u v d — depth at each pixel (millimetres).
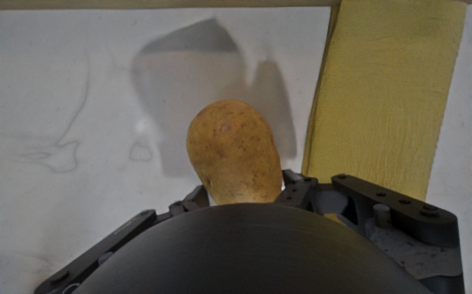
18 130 201
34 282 208
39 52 197
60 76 197
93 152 199
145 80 194
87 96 197
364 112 179
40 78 198
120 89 196
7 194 205
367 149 180
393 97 177
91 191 201
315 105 185
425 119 179
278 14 187
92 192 201
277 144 193
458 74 184
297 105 190
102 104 197
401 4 172
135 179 199
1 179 204
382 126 179
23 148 202
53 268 207
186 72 193
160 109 195
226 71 191
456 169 188
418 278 56
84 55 195
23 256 207
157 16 191
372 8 174
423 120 179
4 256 208
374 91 178
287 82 190
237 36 189
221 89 192
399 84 177
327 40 182
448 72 178
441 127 187
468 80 184
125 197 200
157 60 193
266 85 191
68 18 194
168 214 114
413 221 59
